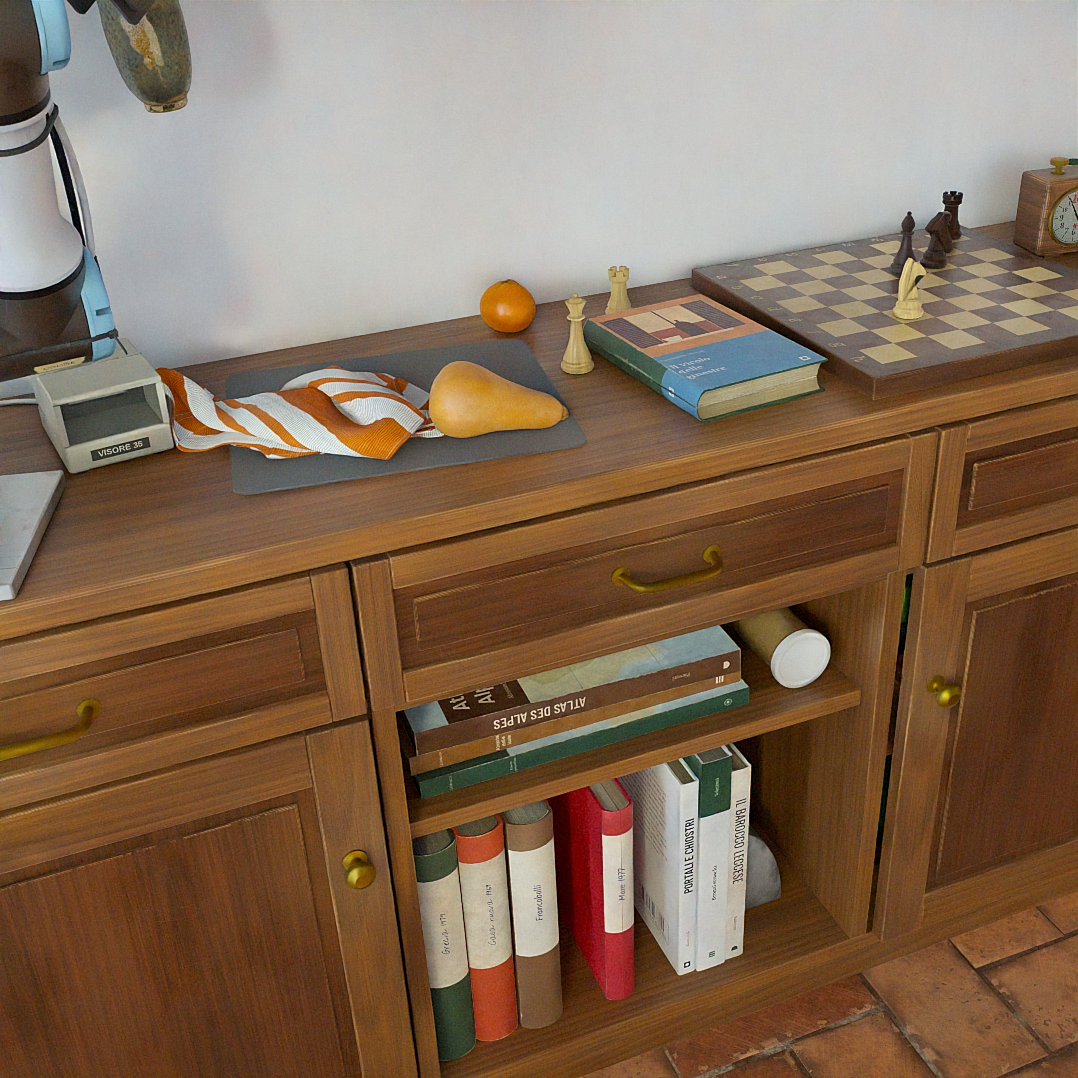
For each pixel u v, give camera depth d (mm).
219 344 1333
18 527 1002
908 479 1201
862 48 1456
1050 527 1303
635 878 1563
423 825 1231
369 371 1282
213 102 1226
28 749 950
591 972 1503
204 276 1296
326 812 1122
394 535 1023
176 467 1118
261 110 1245
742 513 1154
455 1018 1378
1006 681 1392
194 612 986
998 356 1209
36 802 1019
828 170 1511
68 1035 1130
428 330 1384
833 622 1401
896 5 1447
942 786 1439
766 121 1452
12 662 949
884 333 1260
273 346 1356
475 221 1377
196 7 1184
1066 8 1533
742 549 1168
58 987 1102
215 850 1099
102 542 1007
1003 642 1361
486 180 1361
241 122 1243
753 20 1392
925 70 1499
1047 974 1597
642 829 1499
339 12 1232
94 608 955
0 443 1177
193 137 1233
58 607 944
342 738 1092
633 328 1274
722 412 1159
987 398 1193
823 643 1366
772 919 1562
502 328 1355
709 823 1389
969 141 1566
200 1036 1188
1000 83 1545
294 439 1110
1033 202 1485
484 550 1060
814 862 1574
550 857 1329
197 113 1225
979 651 1353
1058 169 1476
